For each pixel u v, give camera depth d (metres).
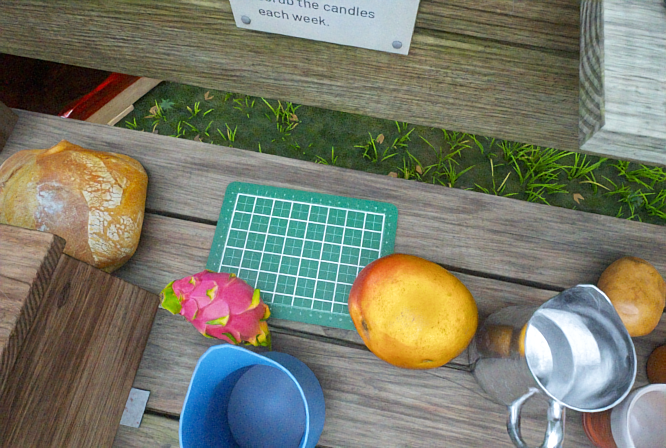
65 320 0.372
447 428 0.508
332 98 0.454
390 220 0.590
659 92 0.175
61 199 0.496
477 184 1.488
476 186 1.485
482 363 0.471
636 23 0.186
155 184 0.607
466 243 0.583
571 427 0.510
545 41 0.331
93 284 0.402
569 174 1.474
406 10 0.322
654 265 0.576
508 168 1.509
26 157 0.539
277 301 0.552
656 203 1.471
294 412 0.507
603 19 0.188
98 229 0.510
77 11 0.403
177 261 0.571
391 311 0.439
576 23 0.311
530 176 1.500
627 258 0.537
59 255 0.348
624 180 1.498
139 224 0.553
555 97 0.387
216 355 0.371
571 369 0.491
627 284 0.504
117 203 0.527
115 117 1.535
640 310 0.491
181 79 0.475
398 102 0.438
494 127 0.446
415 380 0.525
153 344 0.536
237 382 0.517
